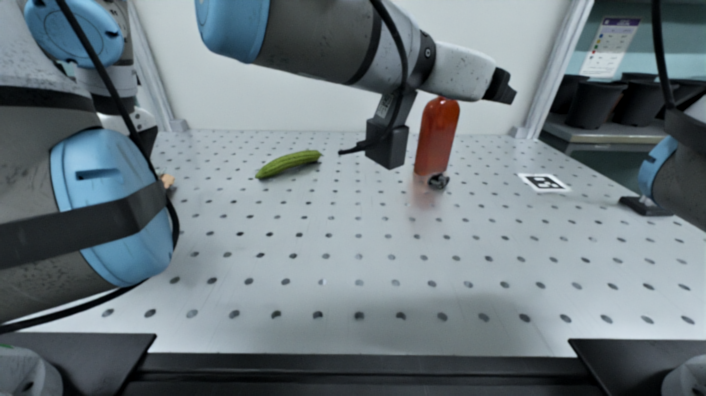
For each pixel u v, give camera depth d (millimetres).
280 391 211
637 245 436
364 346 283
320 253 405
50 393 191
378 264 387
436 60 216
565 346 288
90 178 122
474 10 741
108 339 238
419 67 210
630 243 440
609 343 244
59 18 226
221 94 865
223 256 397
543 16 748
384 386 215
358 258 411
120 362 222
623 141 1087
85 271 119
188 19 753
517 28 764
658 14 173
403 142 250
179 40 782
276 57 149
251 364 228
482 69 207
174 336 289
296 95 867
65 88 122
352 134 913
